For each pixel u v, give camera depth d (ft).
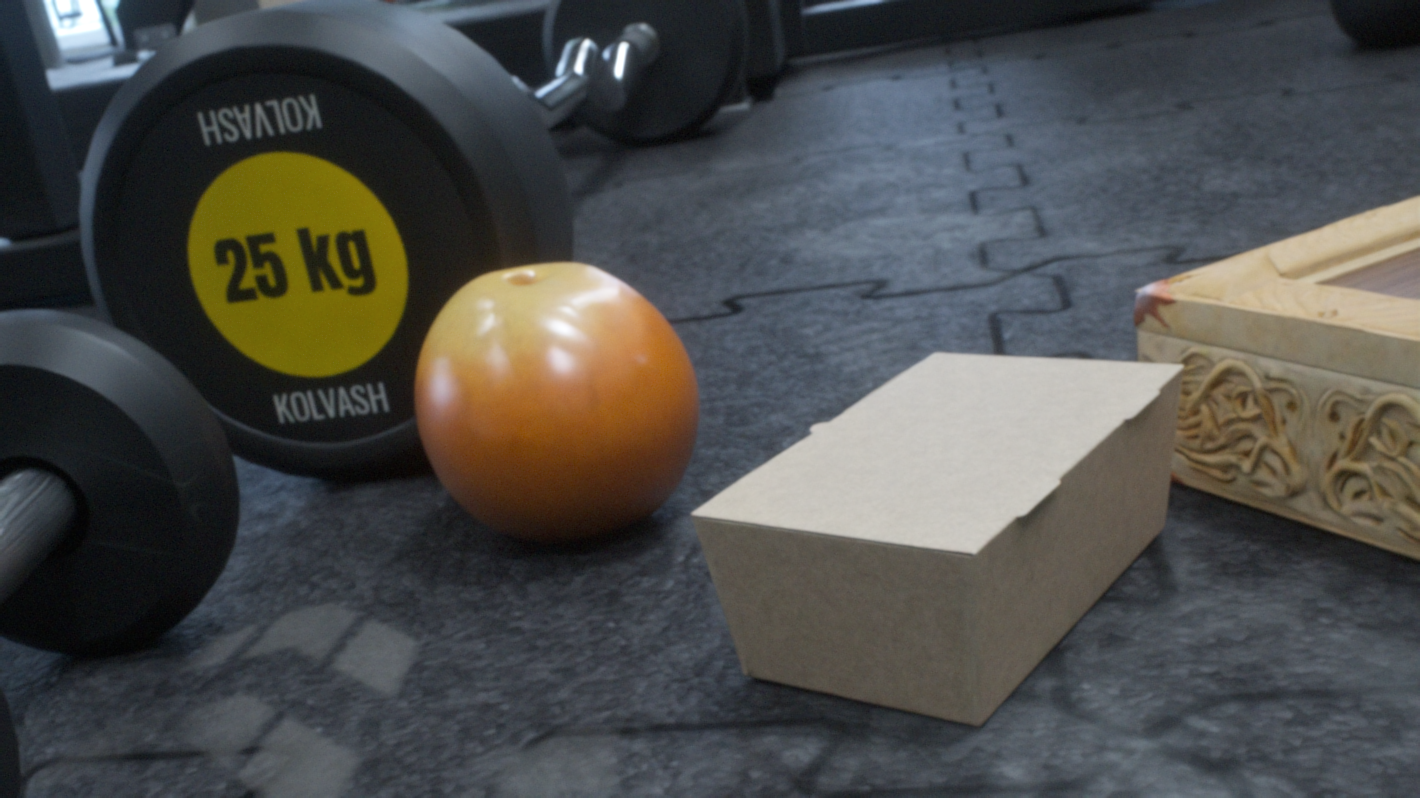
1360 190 2.877
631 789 1.305
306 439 2.171
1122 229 2.900
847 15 6.564
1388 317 1.423
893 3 6.518
